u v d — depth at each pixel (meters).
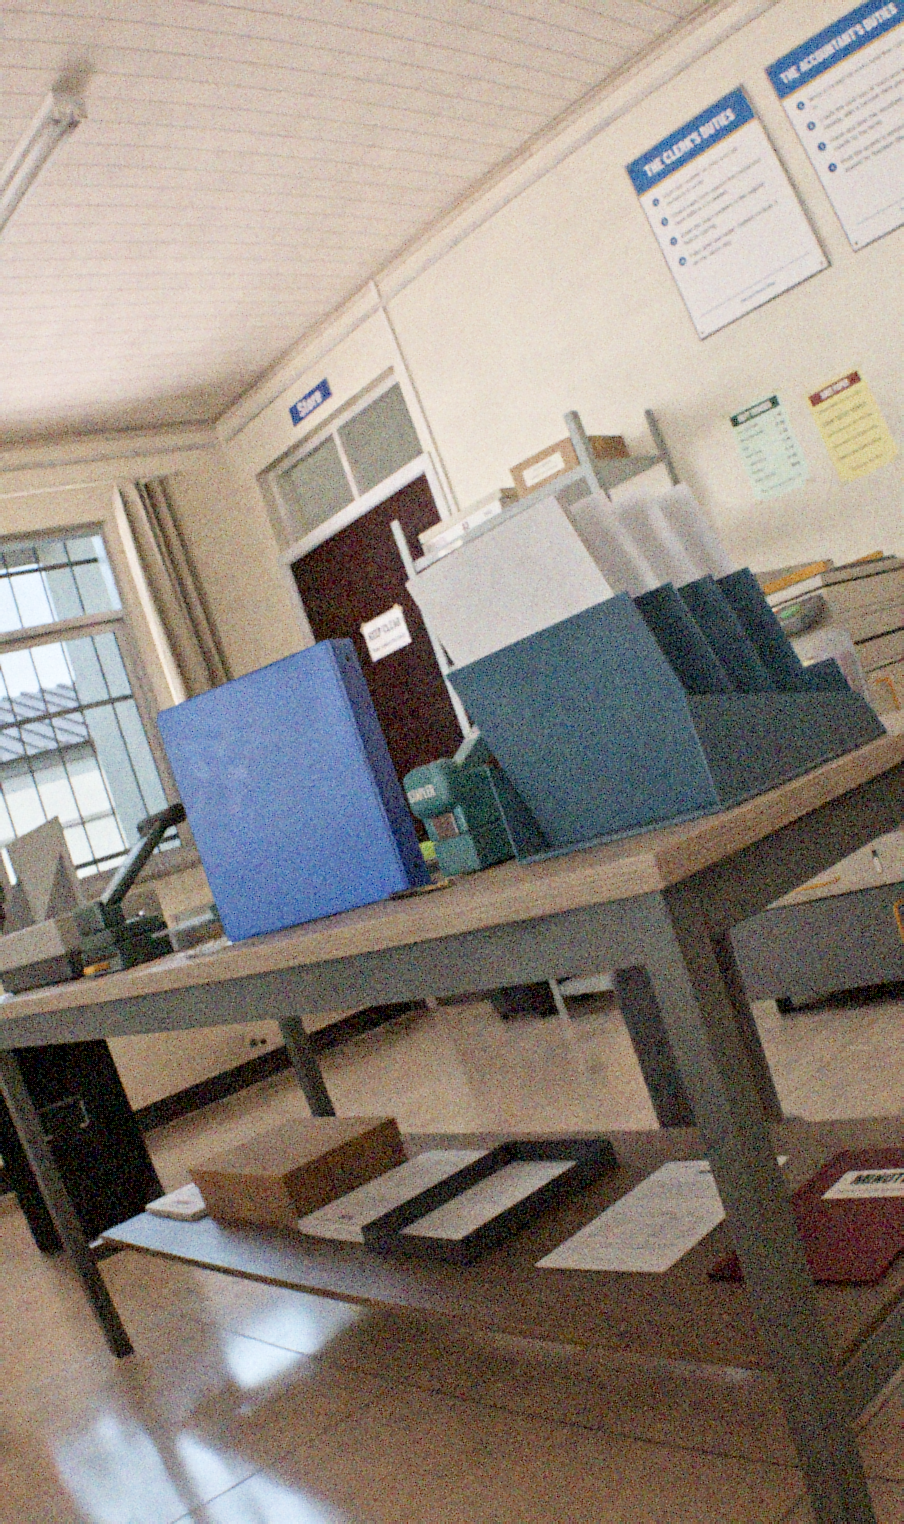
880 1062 2.453
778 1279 0.894
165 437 5.301
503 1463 1.406
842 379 3.226
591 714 1.067
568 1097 3.114
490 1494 1.338
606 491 3.469
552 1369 1.635
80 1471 1.694
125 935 1.768
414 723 4.952
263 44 2.774
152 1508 1.519
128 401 4.872
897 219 2.947
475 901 1.010
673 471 3.710
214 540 5.345
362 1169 2.004
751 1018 2.209
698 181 3.367
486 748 1.346
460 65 3.166
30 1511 1.579
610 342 3.787
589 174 3.656
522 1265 1.457
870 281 3.073
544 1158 1.844
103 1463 1.708
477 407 4.283
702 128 3.298
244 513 5.476
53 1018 1.910
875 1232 1.162
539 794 1.162
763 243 3.274
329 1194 1.951
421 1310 1.422
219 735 1.428
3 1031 2.130
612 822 1.122
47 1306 2.634
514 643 1.078
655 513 1.059
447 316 4.276
